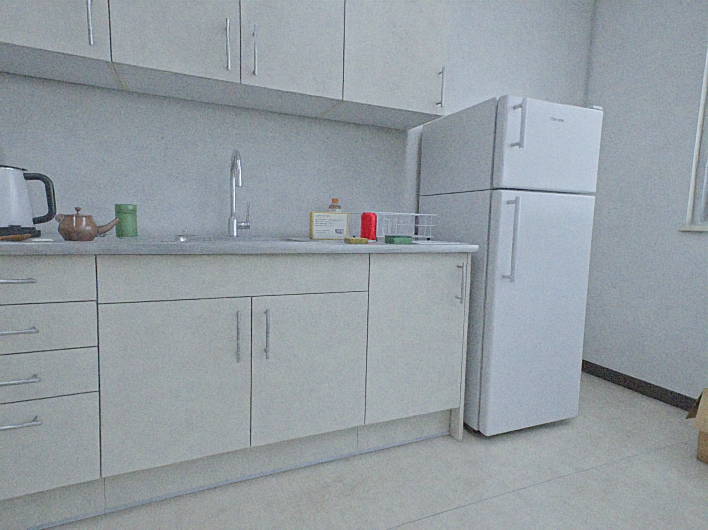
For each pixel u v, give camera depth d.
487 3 2.275
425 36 1.773
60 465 1.184
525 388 1.792
